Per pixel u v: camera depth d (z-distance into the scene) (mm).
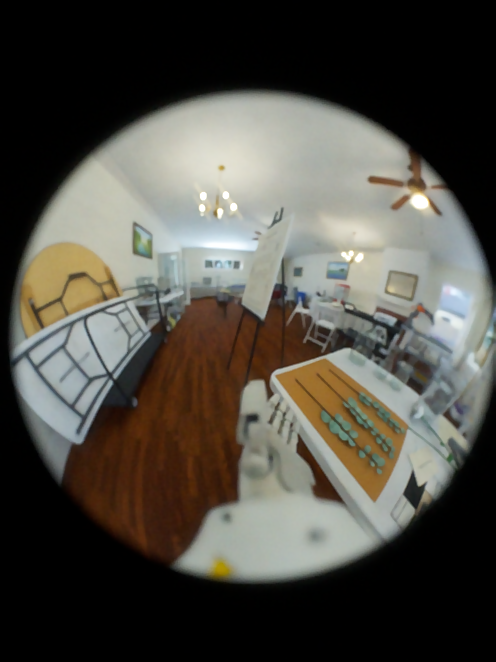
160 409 813
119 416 598
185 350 1715
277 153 554
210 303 5159
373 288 3057
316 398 306
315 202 1493
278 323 3155
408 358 1730
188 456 542
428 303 1354
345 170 513
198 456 559
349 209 1319
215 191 1400
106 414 545
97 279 683
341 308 1998
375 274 2850
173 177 791
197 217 2352
